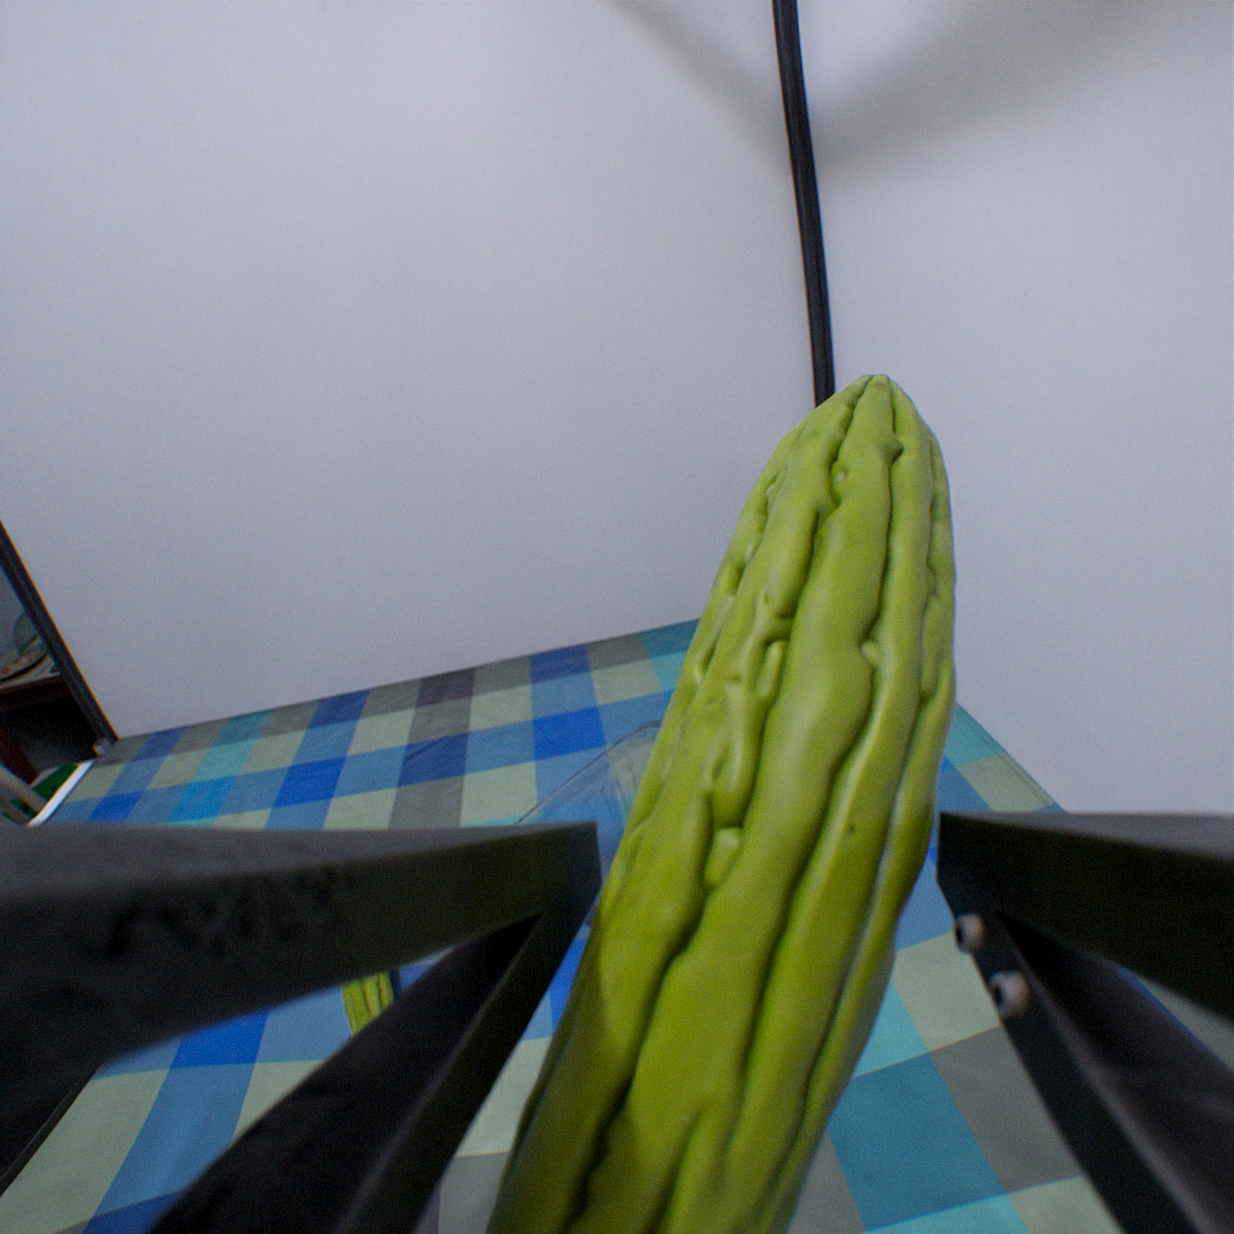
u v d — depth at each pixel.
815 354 0.693
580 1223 0.051
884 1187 0.252
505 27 0.510
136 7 0.468
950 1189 0.246
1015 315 0.383
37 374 0.586
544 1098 0.059
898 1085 0.295
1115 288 0.296
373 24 0.494
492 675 0.800
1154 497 0.307
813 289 0.648
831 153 0.547
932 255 0.454
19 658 1.613
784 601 0.075
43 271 0.543
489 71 0.528
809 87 0.541
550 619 0.811
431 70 0.520
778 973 0.056
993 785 0.480
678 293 0.655
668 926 0.060
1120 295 0.294
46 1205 0.302
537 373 0.677
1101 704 0.382
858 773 0.063
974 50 0.340
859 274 0.576
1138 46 0.258
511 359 0.666
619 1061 0.056
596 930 0.070
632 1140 0.050
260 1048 0.371
